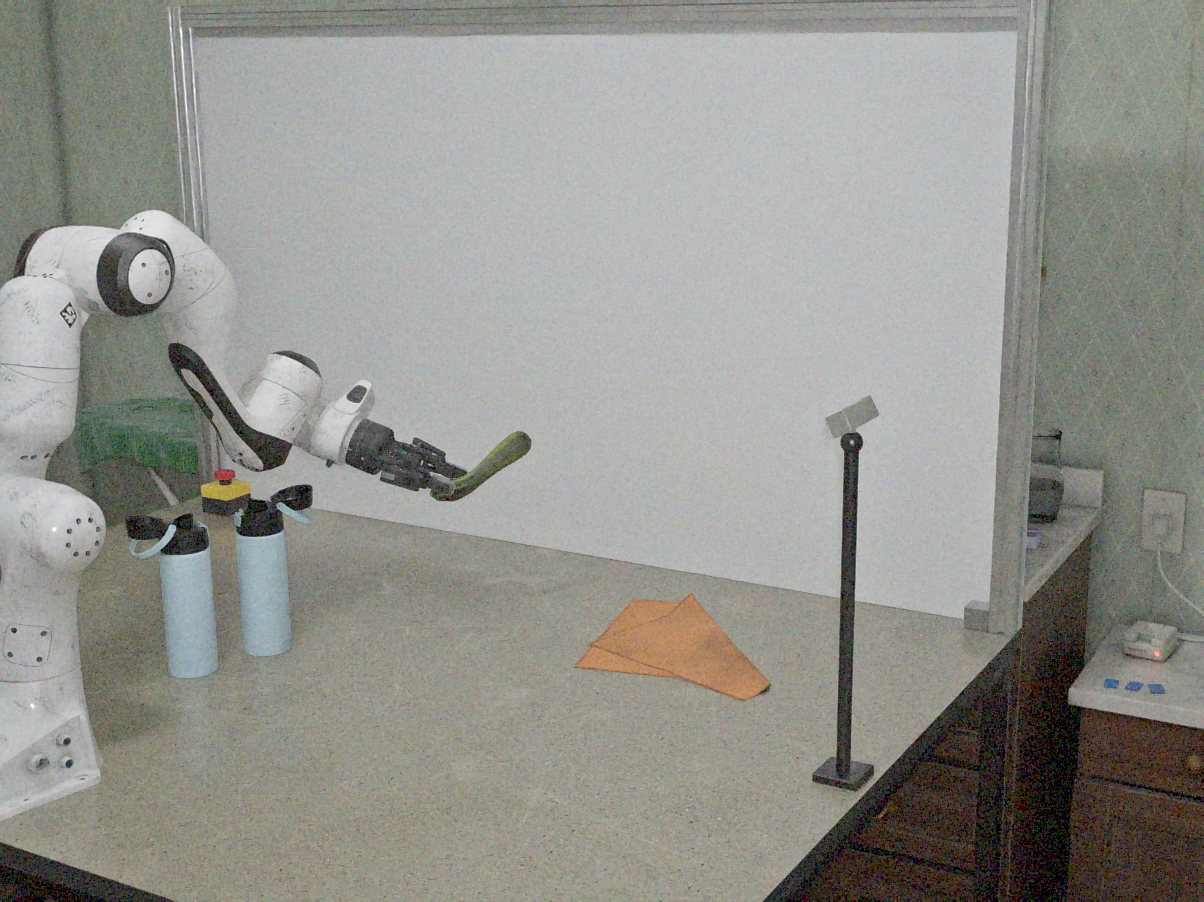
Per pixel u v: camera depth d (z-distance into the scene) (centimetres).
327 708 231.1
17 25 402.1
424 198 297.4
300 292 317.0
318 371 241.3
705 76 264.4
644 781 207.6
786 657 247.8
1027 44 234.2
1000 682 257.4
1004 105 241.5
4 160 403.2
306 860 188.8
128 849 191.9
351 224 307.1
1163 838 278.9
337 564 293.2
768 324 268.5
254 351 326.3
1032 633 275.6
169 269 206.5
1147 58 286.6
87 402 433.7
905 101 248.8
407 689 237.4
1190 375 295.0
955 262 250.5
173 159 400.4
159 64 395.9
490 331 296.6
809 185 259.6
